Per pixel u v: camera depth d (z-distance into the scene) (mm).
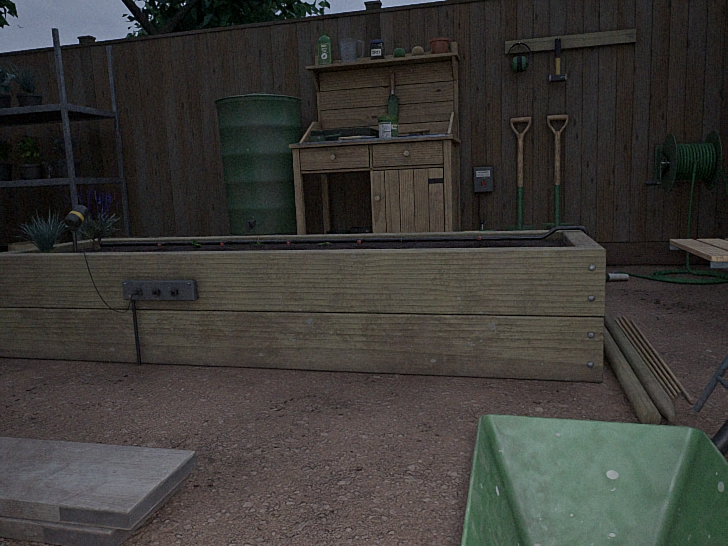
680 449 624
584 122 3753
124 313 2057
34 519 1028
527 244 2098
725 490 531
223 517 1084
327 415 1542
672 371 1771
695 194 3664
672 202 3702
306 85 4164
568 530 634
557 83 3758
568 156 3809
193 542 1010
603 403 1546
